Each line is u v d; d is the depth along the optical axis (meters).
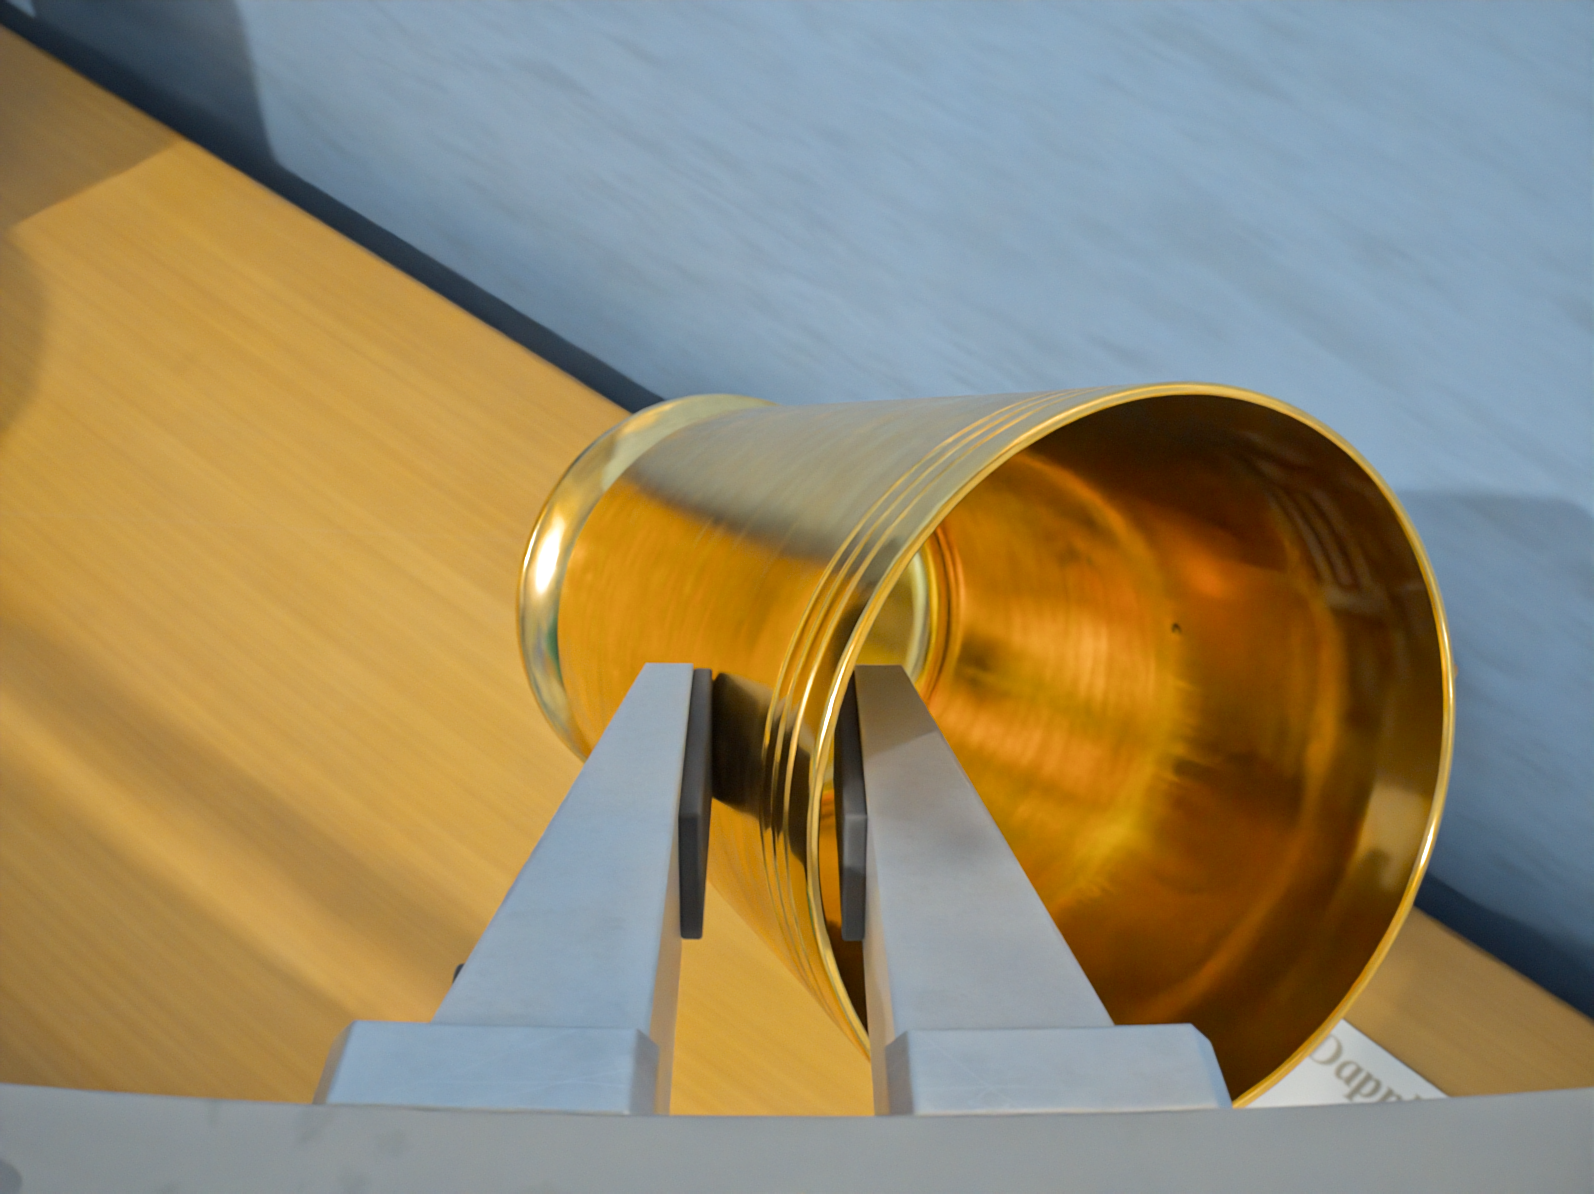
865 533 0.172
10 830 0.313
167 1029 0.297
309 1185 0.092
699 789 0.164
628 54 0.309
